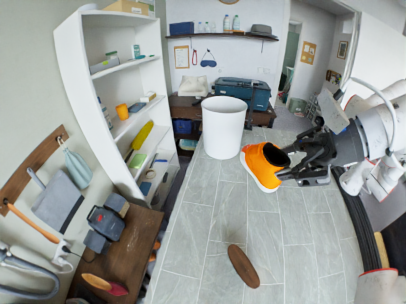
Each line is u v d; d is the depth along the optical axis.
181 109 1.305
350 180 0.536
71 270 0.368
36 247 0.226
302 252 0.405
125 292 0.413
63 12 0.208
